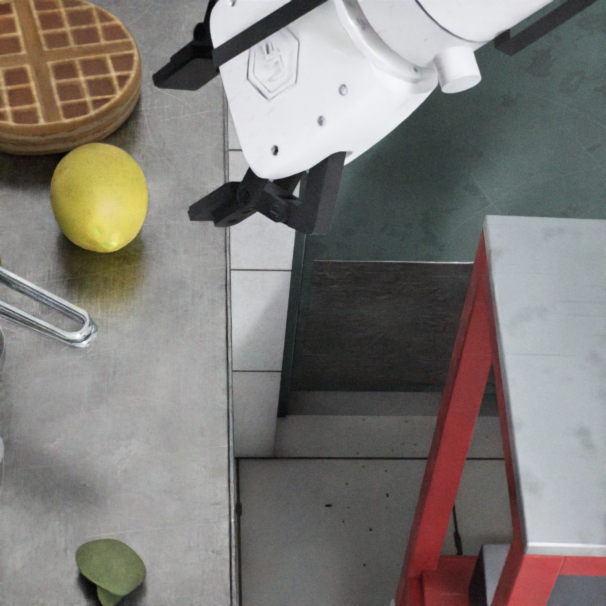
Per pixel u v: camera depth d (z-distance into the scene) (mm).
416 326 2084
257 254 1798
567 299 1296
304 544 2036
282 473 2109
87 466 1046
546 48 1713
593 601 1642
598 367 1249
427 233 1942
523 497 1159
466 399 1515
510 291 1298
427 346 2119
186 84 837
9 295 1142
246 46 749
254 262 1809
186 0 1388
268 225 1760
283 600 1978
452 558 1799
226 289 1160
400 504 2089
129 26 1358
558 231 1349
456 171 1858
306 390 2187
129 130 1269
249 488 2089
